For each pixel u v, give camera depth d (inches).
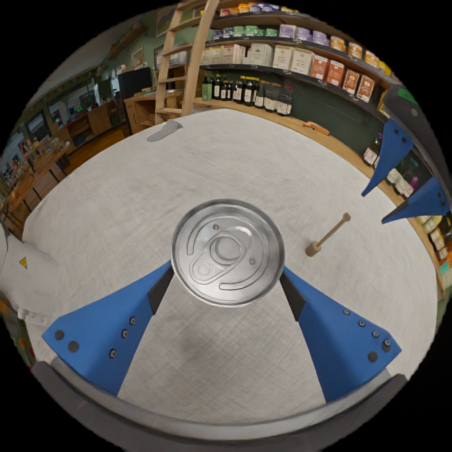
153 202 11.16
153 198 11.39
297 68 16.99
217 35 16.82
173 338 6.41
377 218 12.43
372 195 15.15
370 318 6.58
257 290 3.05
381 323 6.13
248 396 4.75
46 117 56.39
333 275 8.60
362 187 15.71
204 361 5.88
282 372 5.49
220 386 5.11
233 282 3.09
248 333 6.79
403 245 10.55
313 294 2.27
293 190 12.88
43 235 8.61
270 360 5.94
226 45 19.46
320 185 13.95
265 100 33.27
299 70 17.18
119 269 8.11
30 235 8.29
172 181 12.57
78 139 88.95
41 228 9.03
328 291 8.00
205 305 7.51
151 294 2.30
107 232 9.47
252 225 3.71
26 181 16.92
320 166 16.51
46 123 63.42
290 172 14.54
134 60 44.57
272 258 3.39
